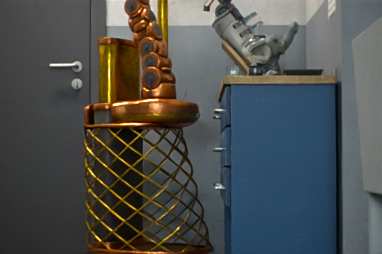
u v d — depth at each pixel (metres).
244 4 4.439
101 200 3.966
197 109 3.990
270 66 3.775
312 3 4.159
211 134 4.417
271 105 3.328
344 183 3.282
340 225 3.334
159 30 4.015
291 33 3.776
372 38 1.800
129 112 3.907
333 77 3.317
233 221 3.314
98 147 3.984
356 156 3.285
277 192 3.315
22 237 4.417
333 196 3.311
